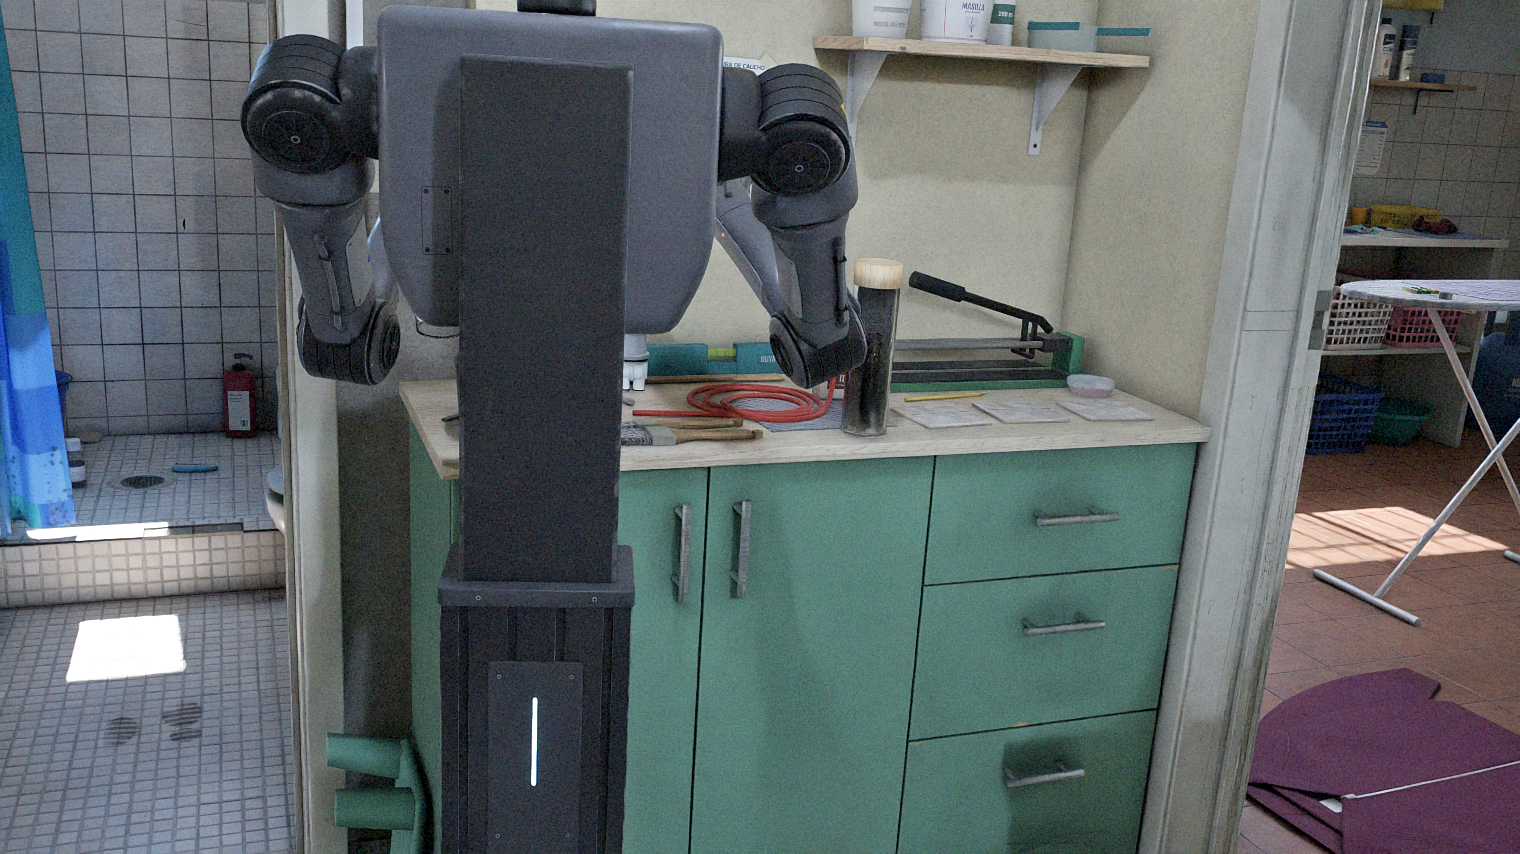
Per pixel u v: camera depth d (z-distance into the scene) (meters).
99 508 3.577
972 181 2.316
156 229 4.111
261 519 3.474
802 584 1.904
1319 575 3.968
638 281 1.192
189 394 4.271
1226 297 2.022
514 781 1.176
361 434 2.144
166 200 4.098
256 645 3.132
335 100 1.191
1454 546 4.346
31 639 3.094
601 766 1.188
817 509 1.880
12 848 2.304
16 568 3.230
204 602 3.351
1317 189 1.977
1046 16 2.281
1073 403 2.143
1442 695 3.239
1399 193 5.745
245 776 2.571
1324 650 3.462
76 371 4.139
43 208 3.989
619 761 1.183
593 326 1.093
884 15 2.016
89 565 3.286
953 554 1.980
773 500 1.852
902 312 2.337
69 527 3.429
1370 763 2.866
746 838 1.987
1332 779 2.785
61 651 3.039
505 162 1.051
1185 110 2.109
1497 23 5.688
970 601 2.013
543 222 1.067
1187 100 2.104
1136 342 2.248
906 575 1.961
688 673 1.879
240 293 4.243
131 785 2.520
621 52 1.139
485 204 1.058
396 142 1.139
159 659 3.029
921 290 2.338
